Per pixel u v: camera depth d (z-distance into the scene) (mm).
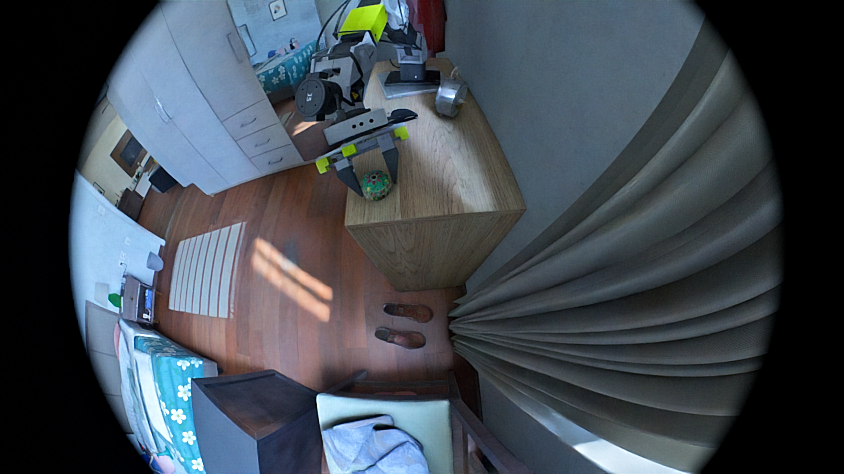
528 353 214
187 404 286
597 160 169
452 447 411
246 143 975
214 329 847
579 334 115
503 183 374
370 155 403
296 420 453
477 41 377
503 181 376
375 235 385
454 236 433
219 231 1158
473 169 387
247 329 887
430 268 651
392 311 961
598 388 80
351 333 932
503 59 298
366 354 891
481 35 343
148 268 753
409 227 371
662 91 57
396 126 302
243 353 818
